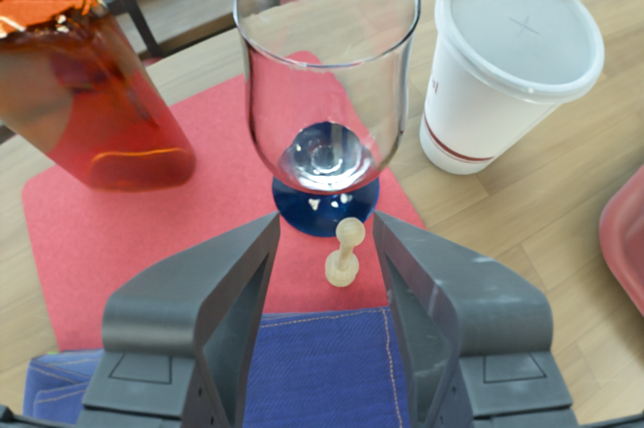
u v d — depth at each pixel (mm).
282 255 280
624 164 306
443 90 223
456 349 72
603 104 325
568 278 276
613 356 256
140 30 636
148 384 66
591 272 277
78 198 294
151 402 63
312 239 283
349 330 234
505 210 293
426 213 292
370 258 279
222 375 101
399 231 118
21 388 250
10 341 261
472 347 70
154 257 279
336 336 234
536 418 60
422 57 338
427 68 334
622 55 345
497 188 298
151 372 68
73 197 294
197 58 339
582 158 307
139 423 61
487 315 71
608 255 259
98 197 294
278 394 227
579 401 247
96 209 291
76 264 277
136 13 607
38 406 213
